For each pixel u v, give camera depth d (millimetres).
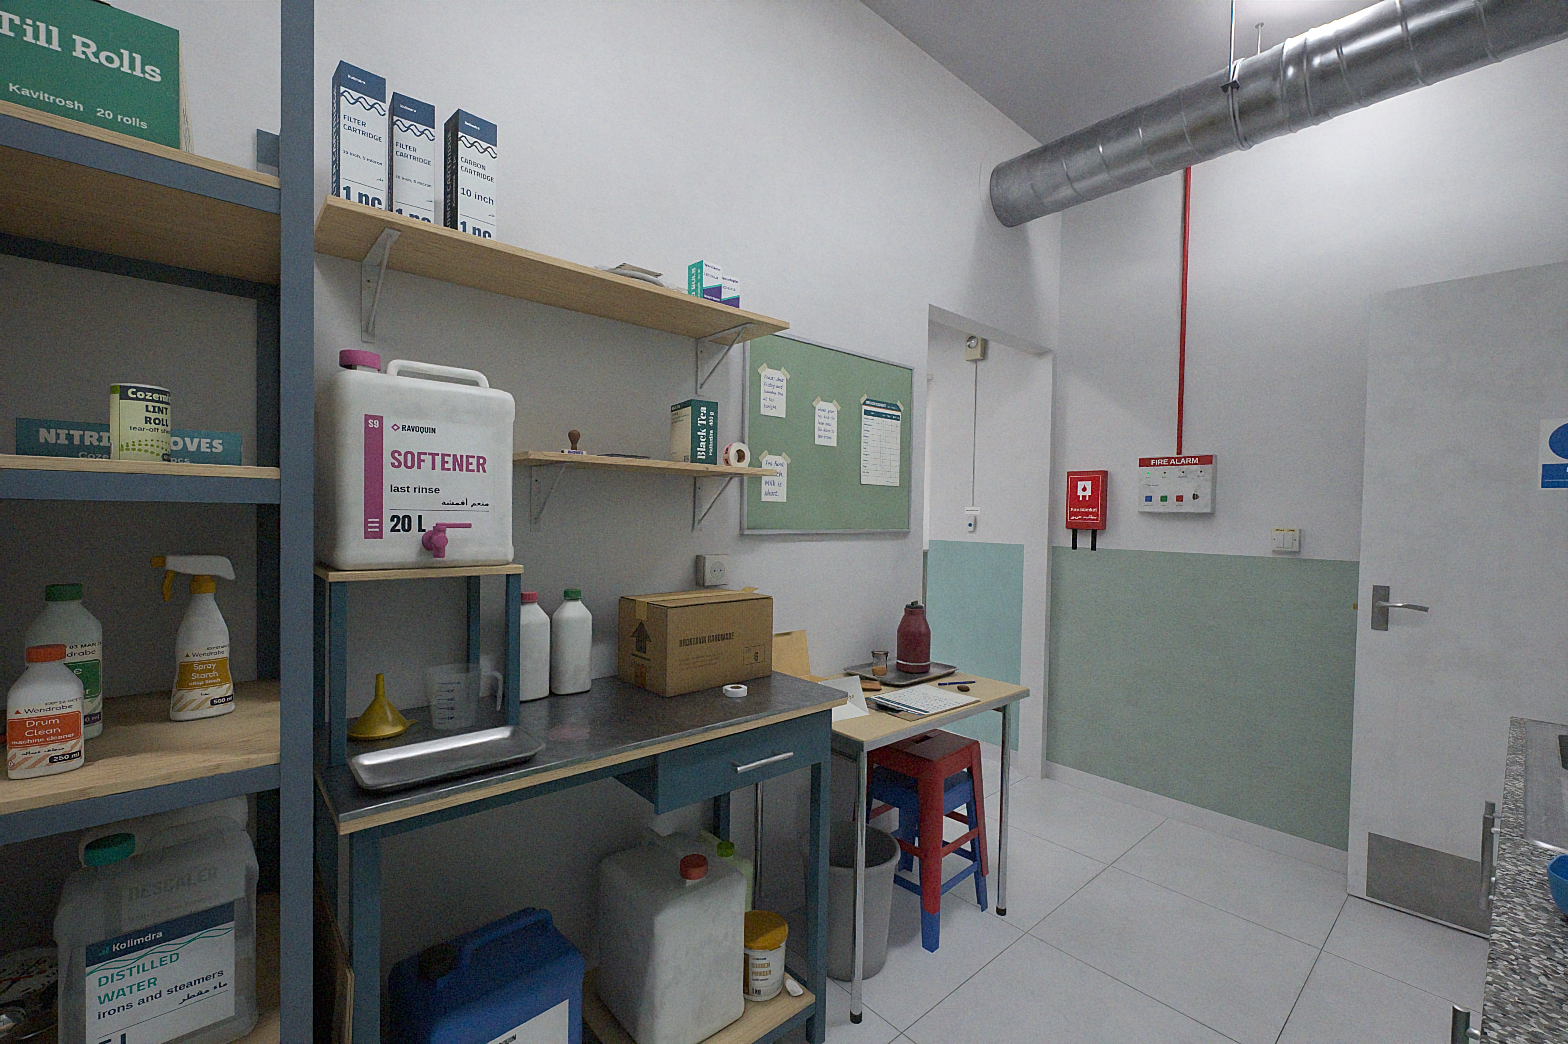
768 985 1557
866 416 2287
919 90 2450
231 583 1191
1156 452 2887
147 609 1119
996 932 2038
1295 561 2521
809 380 2105
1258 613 2610
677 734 1258
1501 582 2016
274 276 1164
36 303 1026
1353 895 2278
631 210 1691
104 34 777
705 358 1855
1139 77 2584
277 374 1218
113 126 784
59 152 715
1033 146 3008
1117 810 2910
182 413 1141
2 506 1009
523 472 1530
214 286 1154
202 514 1162
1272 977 1859
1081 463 3133
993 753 3473
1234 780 2671
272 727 952
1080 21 2299
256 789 844
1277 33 2338
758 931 1597
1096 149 2446
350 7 1282
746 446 1788
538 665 1460
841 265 2205
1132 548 2962
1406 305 2165
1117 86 2640
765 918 1649
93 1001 789
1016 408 3382
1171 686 2844
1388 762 2200
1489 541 2034
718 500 1900
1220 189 2704
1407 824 2167
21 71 737
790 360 2048
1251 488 2627
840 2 2165
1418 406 2145
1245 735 2643
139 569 1111
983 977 1838
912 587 2513
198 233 984
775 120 1997
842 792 2287
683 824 1854
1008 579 3416
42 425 916
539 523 1552
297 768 869
